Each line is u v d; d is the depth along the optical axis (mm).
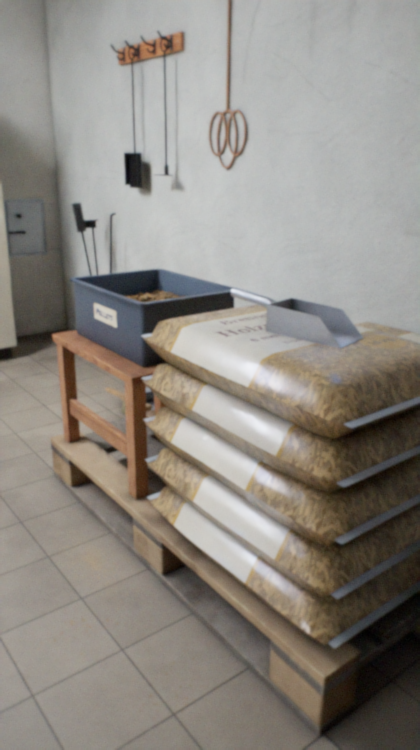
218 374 1127
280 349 1103
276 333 1202
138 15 2491
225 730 1102
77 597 1435
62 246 3547
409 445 1072
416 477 1138
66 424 1883
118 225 2963
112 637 1315
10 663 1242
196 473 1313
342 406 928
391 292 1750
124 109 2716
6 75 3123
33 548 1615
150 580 1498
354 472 982
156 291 1924
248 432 1101
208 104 2243
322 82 1802
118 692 1178
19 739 1078
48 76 3252
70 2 2924
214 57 2166
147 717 1125
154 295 1823
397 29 1574
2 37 3062
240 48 2052
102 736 1086
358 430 1035
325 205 1886
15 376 2900
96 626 1346
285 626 1157
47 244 3506
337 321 1206
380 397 978
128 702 1156
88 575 1512
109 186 2961
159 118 2512
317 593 1062
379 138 1682
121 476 1703
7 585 1472
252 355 1088
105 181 2983
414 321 1706
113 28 2661
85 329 1758
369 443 1024
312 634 1065
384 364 1037
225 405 1168
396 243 1704
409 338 1568
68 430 1884
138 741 1078
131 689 1185
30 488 1911
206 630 1339
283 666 1135
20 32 3107
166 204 2592
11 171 3270
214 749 1065
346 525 1010
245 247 2231
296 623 1091
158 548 1466
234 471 1169
